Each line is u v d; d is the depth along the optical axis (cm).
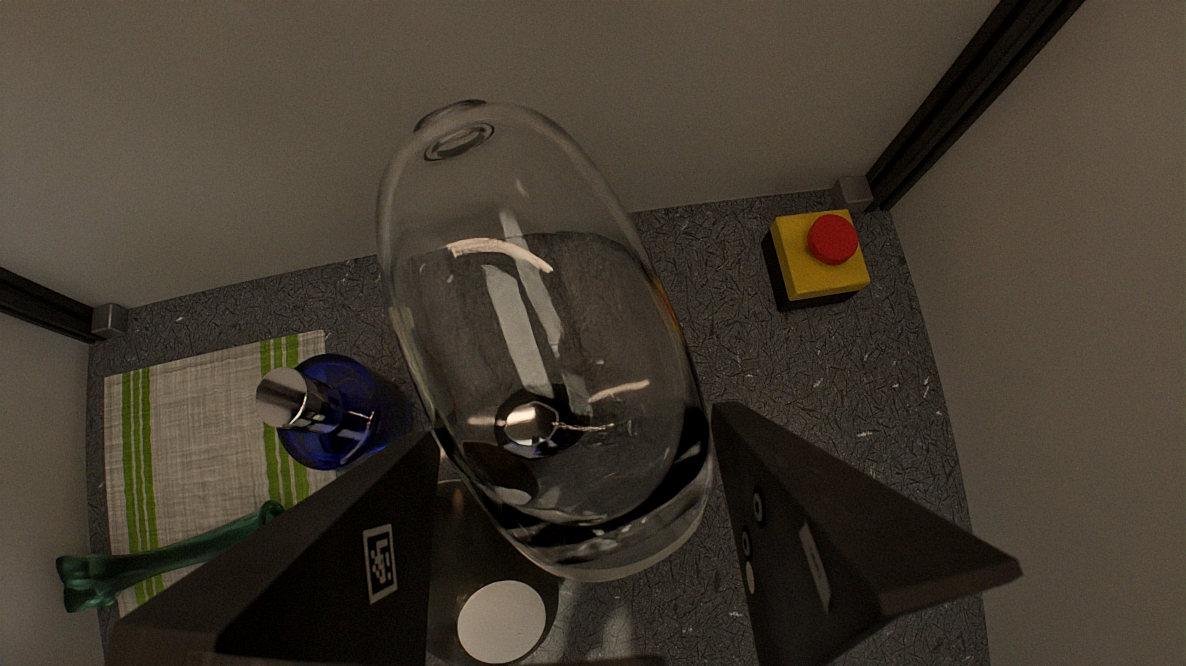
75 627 36.7
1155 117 21.5
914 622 42.3
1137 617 25.2
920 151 40.8
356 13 23.8
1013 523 38.5
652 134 39.4
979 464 42.8
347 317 48.3
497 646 28.0
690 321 48.7
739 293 49.5
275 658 6.3
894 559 6.0
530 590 29.7
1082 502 30.8
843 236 42.5
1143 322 25.0
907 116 40.8
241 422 45.6
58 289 40.2
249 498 43.9
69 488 40.9
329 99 29.2
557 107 34.7
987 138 36.0
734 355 48.0
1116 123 24.3
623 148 40.7
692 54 31.6
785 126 40.6
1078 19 24.7
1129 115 23.2
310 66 26.4
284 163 33.8
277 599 6.7
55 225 31.5
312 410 32.7
